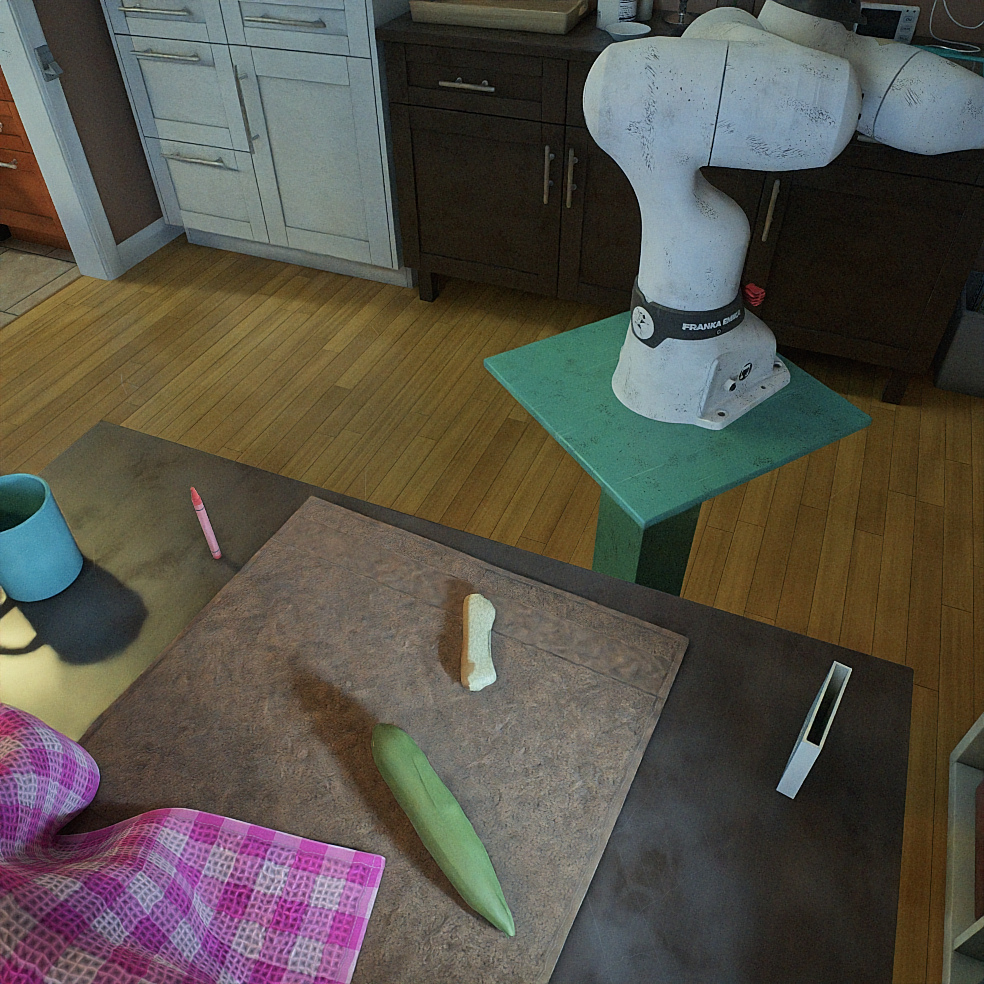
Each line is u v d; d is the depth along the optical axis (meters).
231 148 2.437
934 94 0.916
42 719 0.656
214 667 0.686
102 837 0.571
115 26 2.313
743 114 0.707
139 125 2.522
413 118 2.124
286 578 0.757
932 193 1.741
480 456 2.017
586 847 0.571
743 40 0.776
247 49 2.194
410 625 0.716
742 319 0.894
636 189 0.801
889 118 0.954
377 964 0.517
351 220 2.443
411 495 1.920
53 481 0.866
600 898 0.549
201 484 0.859
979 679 1.525
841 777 0.609
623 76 0.722
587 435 0.921
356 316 2.504
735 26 0.795
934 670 1.542
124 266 2.736
